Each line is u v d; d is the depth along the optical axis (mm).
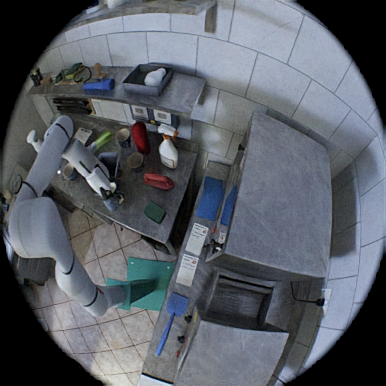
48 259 1328
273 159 521
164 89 579
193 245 845
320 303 524
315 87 453
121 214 876
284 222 450
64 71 669
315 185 500
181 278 784
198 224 882
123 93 568
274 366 381
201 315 520
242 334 442
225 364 396
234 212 454
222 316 609
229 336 439
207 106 740
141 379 545
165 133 772
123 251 1648
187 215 1827
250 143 536
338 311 414
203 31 446
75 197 887
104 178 587
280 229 442
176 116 787
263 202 467
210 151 1005
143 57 592
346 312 365
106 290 582
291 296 759
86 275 355
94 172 537
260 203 466
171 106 547
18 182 981
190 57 553
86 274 357
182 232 1762
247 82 570
